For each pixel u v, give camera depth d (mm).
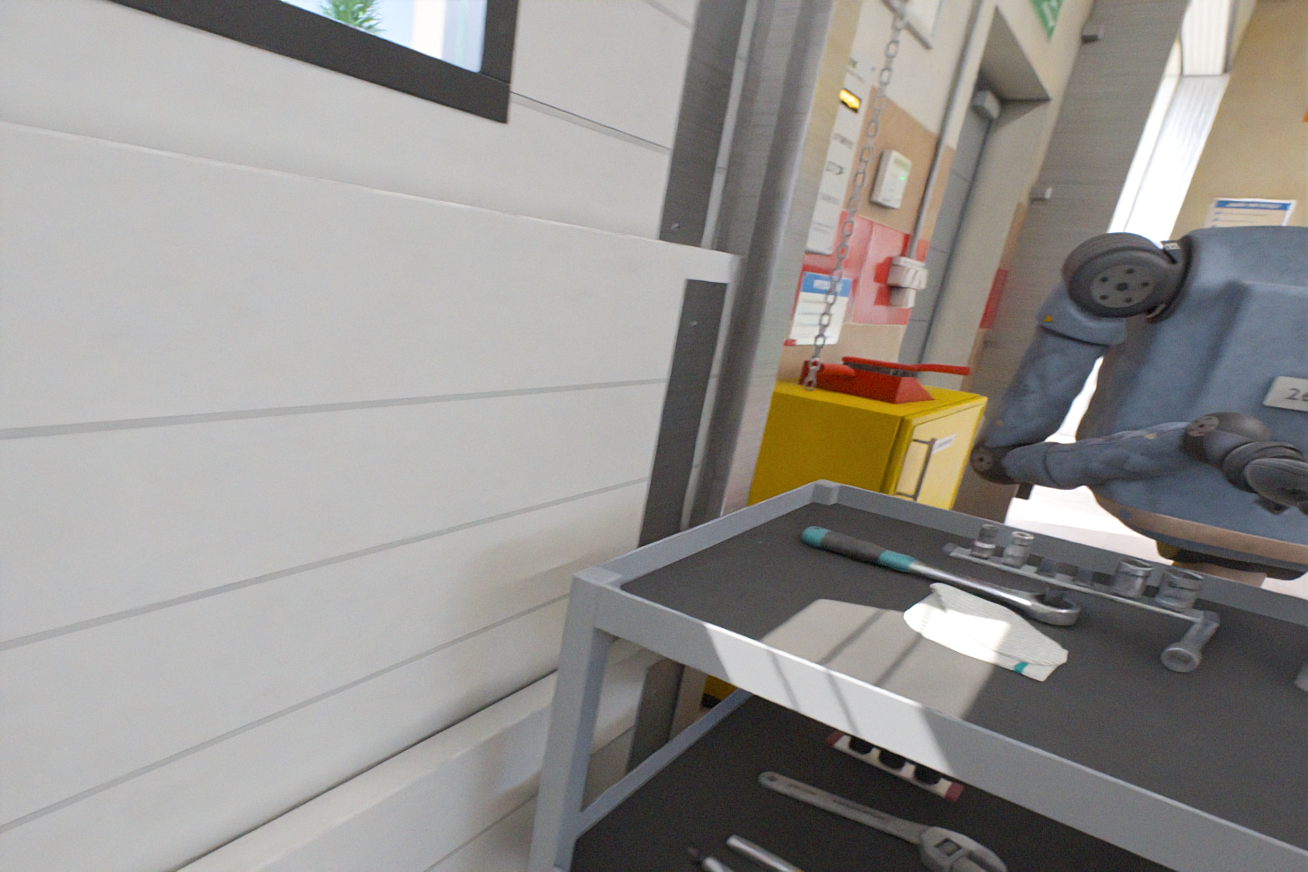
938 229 2875
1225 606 748
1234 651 642
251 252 439
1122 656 606
